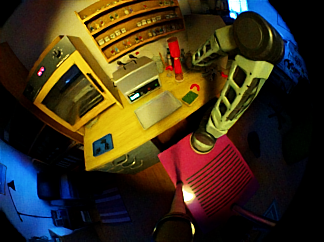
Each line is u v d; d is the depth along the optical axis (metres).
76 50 0.307
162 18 0.530
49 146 0.691
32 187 0.553
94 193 1.140
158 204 0.883
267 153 0.526
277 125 0.532
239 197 0.265
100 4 0.299
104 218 0.887
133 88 0.593
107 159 0.519
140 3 0.383
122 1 0.307
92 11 0.321
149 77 0.574
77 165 1.035
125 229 0.735
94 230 0.731
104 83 0.526
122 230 0.728
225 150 0.489
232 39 0.112
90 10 0.308
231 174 0.387
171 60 0.759
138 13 0.416
